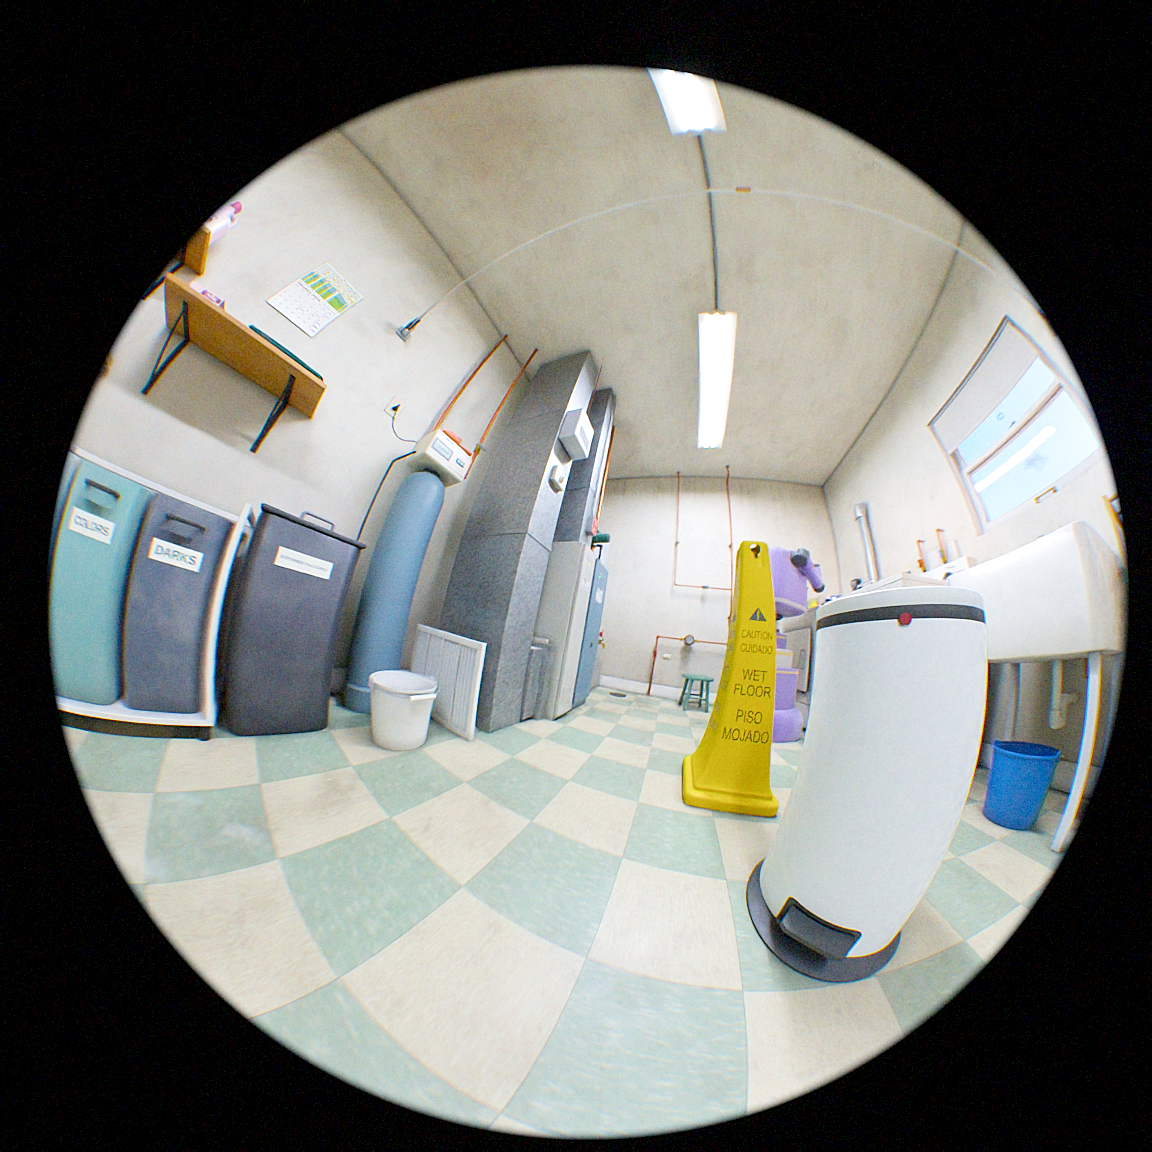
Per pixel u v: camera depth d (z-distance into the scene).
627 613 2.499
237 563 0.330
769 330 0.790
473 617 0.997
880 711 0.165
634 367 1.390
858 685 0.205
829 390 0.970
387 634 0.738
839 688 0.237
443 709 0.827
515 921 0.171
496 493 1.142
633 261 0.613
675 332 1.034
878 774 0.138
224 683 0.258
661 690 2.185
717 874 0.272
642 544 2.609
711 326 0.821
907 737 0.124
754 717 0.574
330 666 0.487
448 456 0.883
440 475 0.933
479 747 0.714
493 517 1.100
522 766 0.662
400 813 0.314
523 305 0.939
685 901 0.220
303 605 0.406
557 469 1.100
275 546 0.319
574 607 1.262
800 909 0.119
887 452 0.899
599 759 0.803
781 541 2.052
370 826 0.247
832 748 0.216
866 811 0.129
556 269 0.694
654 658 2.218
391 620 0.752
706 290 0.691
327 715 0.466
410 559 0.809
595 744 0.942
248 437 0.262
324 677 0.462
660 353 1.225
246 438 0.257
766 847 0.318
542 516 1.086
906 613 0.158
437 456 0.831
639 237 0.463
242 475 0.287
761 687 0.593
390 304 0.468
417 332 0.667
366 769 0.390
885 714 0.158
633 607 2.490
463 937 0.124
